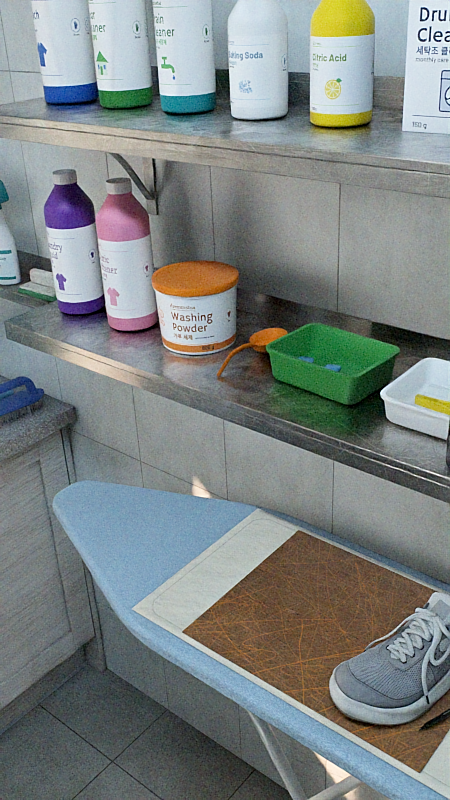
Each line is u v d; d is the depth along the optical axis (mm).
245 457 1536
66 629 2107
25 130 1145
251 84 996
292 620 1148
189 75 1062
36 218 1662
